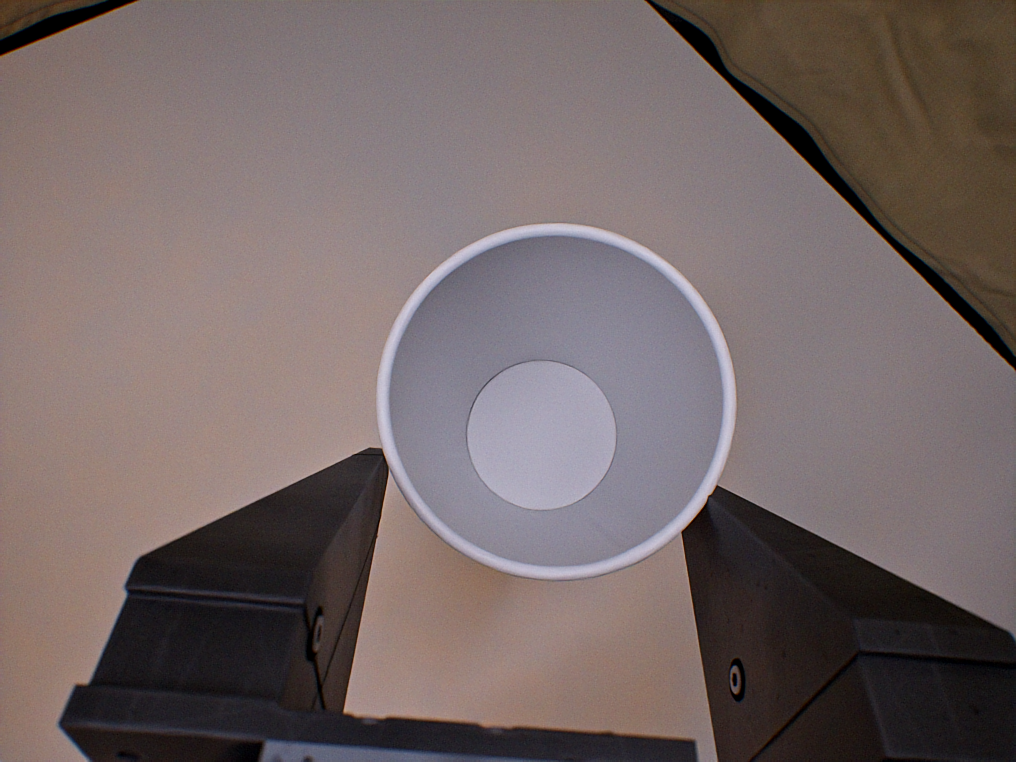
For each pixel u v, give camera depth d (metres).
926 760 0.100
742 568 0.155
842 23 0.531
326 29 0.601
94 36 0.576
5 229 0.510
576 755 0.092
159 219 0.524
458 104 0.587
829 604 0.118
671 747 0.094
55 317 0.491
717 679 0.163
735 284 0.551
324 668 0.126
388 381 0.187
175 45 0.581
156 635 0.101
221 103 0.565
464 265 0.193
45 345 0.483
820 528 0.489
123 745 0.093
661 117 0.602
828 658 0.117
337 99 0.577
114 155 0.540
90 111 0.551
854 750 0.108
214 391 0.483
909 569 0.484
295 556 0.113
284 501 0.140
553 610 0.453
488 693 0.433
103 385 0.477
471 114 0.584
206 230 0.525
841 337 0.543
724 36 0.618
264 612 0.105
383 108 0.578
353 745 0.090
